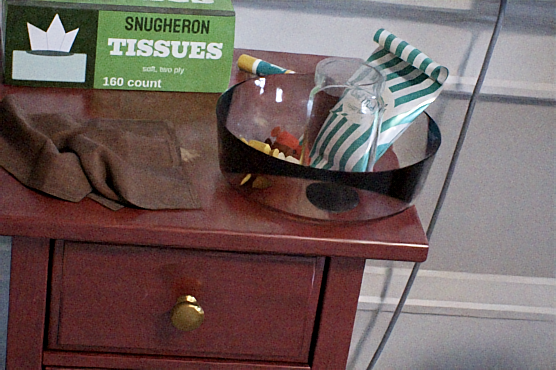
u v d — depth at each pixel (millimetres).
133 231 1159
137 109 1353
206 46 1381
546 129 1908
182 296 1212
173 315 1193
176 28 1366
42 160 1188
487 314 2019
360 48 1809
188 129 1328
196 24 1368
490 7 1750
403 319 2019
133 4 1366
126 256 1191
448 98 1873
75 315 1215
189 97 1392
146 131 1308
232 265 1204
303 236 1177
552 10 1759
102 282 1201
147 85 1390
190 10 1371
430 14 1780
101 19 1347
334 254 1186
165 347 1239
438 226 1969
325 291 1228
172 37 1369
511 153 1922
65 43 1352
